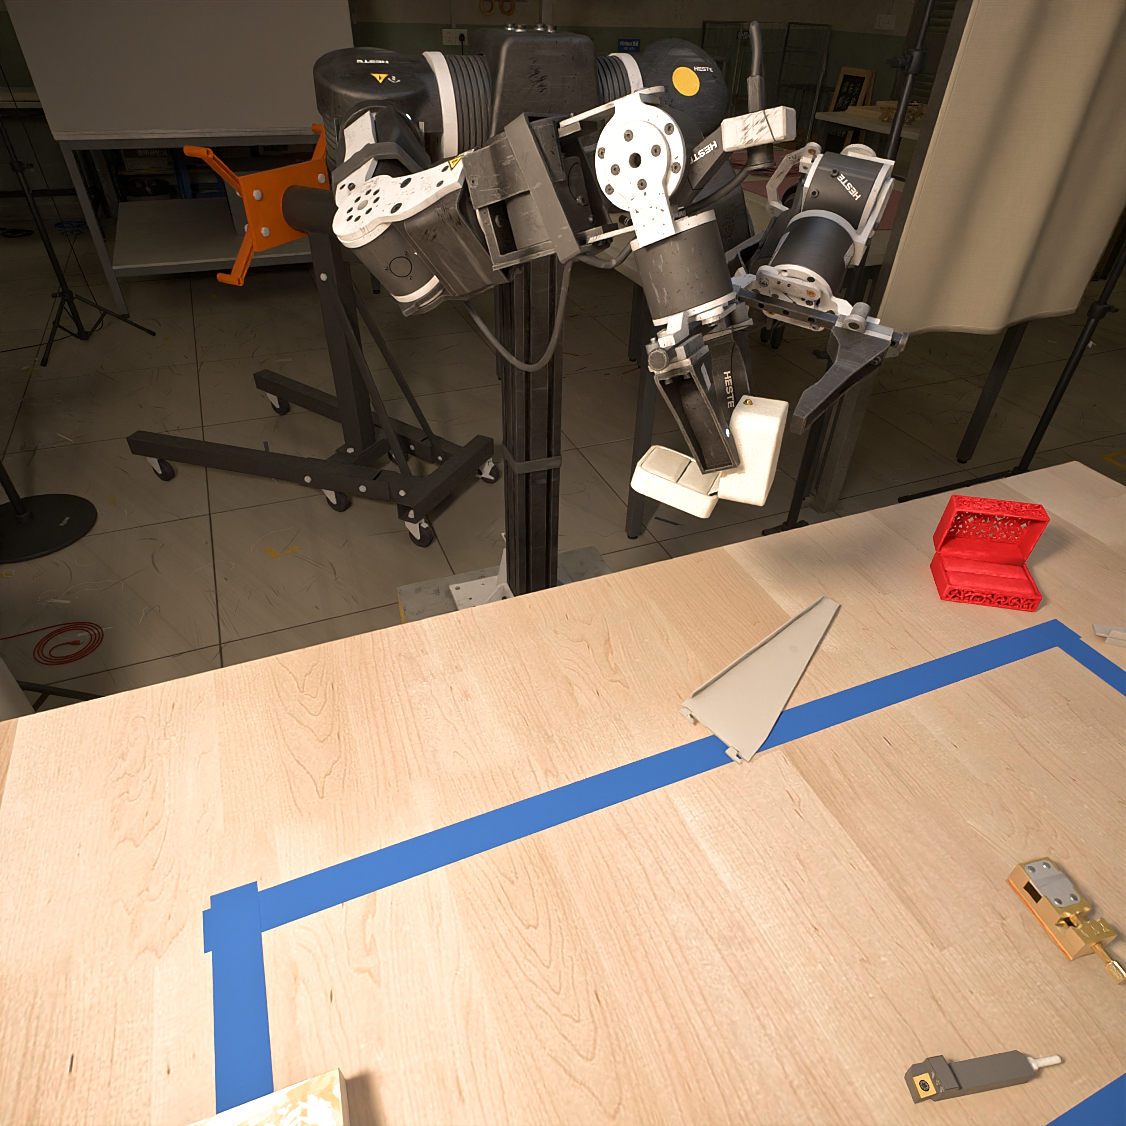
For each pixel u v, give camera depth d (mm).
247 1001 445
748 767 589
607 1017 443
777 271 554
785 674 663
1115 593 777
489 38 687
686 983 460
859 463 2590
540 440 943
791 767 590
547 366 885
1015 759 603
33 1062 419
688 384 481
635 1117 405
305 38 3133
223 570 2025
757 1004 451
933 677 673
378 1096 409
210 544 2116
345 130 637
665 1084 417
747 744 602
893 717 634
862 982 463
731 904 500
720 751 600
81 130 3019
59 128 2990
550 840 533
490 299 3843
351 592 1966
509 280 546
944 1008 453
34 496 2247
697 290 468
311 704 627
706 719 617
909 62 1269
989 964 475
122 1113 401
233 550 2097
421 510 2071
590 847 530
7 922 479
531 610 730
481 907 493
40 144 4566
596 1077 419
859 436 2750
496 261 519
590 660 678
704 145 441
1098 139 1525
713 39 5711
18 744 588
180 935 474
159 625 1846
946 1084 406
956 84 1326
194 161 4406
